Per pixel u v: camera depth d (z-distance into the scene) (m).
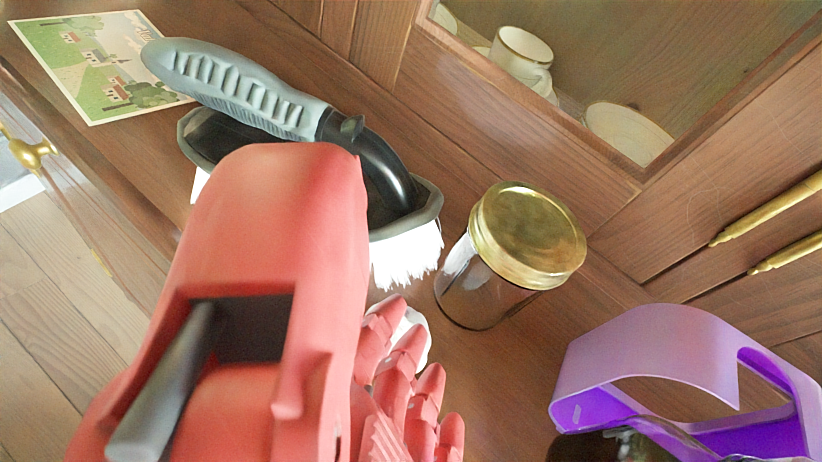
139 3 0.386
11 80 0.288
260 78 0.210
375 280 0.273
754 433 0.229
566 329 0.313
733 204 0.249
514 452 0.243
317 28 0.384
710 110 0.234
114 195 0.263
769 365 0.199
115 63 0.329
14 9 0.330
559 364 0.292
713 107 0.233
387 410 0.113
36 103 0.283
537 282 0.209
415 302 0.284
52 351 0.979
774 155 0.223
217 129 0.248
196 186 0.264
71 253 1.128
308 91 0.387
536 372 0.282
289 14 0.397
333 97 0.394
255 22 0.429
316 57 0.408
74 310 1.046
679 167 0.257
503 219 0.217
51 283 1.067
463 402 0.252
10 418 0.883
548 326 0.309
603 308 0.339
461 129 0.346
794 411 0.203
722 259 0.272
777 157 0.223
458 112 0.338
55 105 0.287
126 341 1.042
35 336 0.986
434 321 0.280
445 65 0.320
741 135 0.227
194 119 0.250
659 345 0.191
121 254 0.565
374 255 0.258
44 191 1.208
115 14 0.364
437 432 0.144
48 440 0.882
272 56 0.402
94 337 1.025
